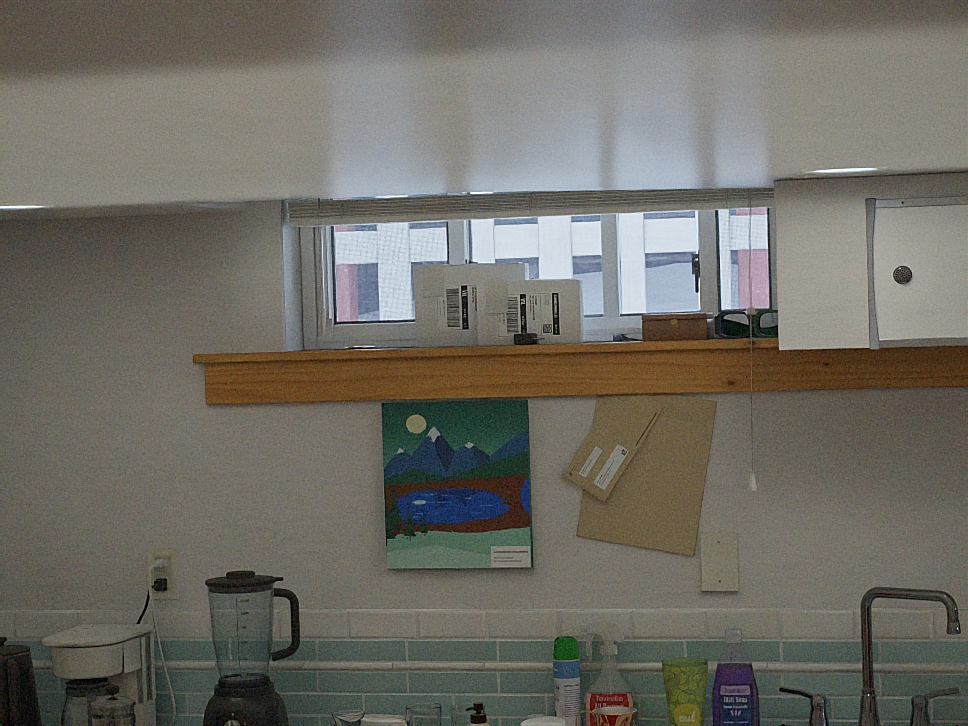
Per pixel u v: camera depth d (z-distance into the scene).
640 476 4.930
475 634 5.014
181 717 5.173
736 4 1.824
